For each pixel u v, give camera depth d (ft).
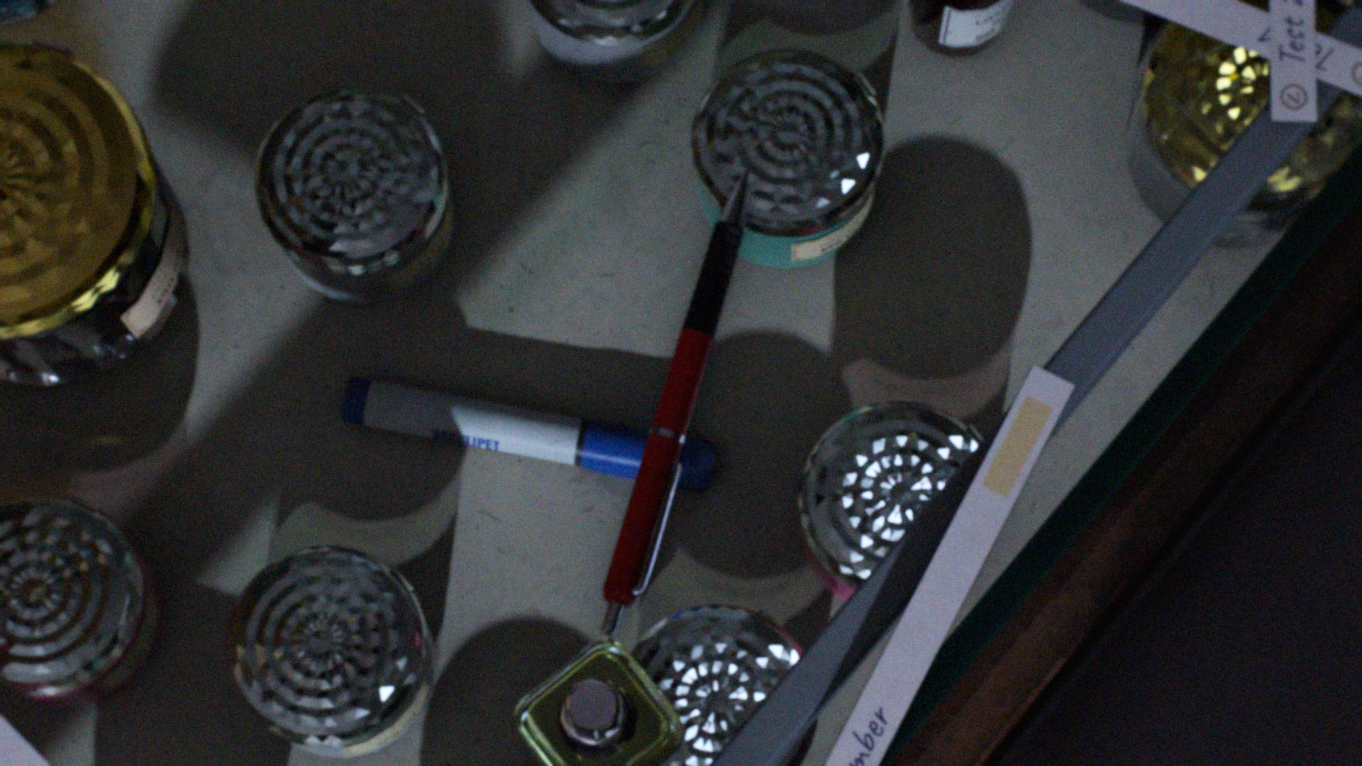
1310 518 5.506
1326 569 5.482
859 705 2.577
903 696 2.578
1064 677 5.444
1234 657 5.445
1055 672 3.358
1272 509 5.512
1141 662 5.447
